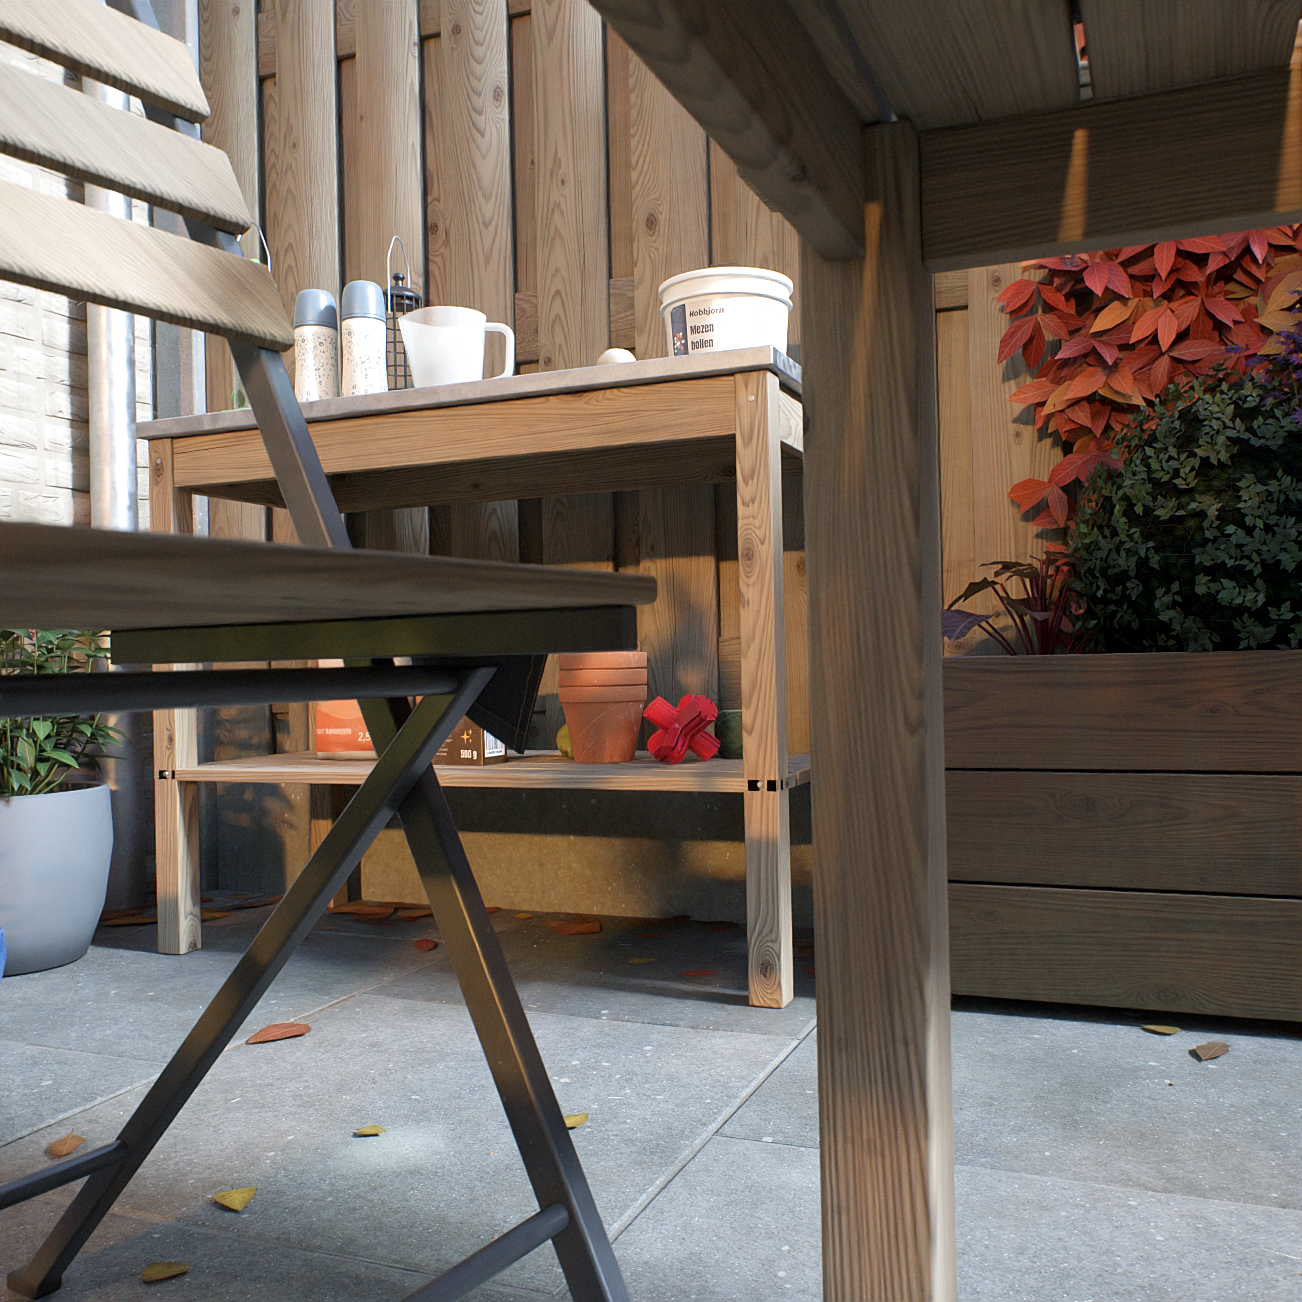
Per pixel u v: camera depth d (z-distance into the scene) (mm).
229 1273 882
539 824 2153
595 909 2113
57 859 1760
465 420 1680
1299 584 1320
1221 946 1369
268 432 754
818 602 686
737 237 2007
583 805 2121
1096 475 1575
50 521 2217
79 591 401
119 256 677
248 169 2382
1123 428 1578
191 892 1886
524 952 1836
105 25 762
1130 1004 1405
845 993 680
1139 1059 1294
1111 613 1487
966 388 1902
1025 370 1838
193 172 764
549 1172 647
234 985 743
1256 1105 1157
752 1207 966
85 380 2295
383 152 2265
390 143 2259
